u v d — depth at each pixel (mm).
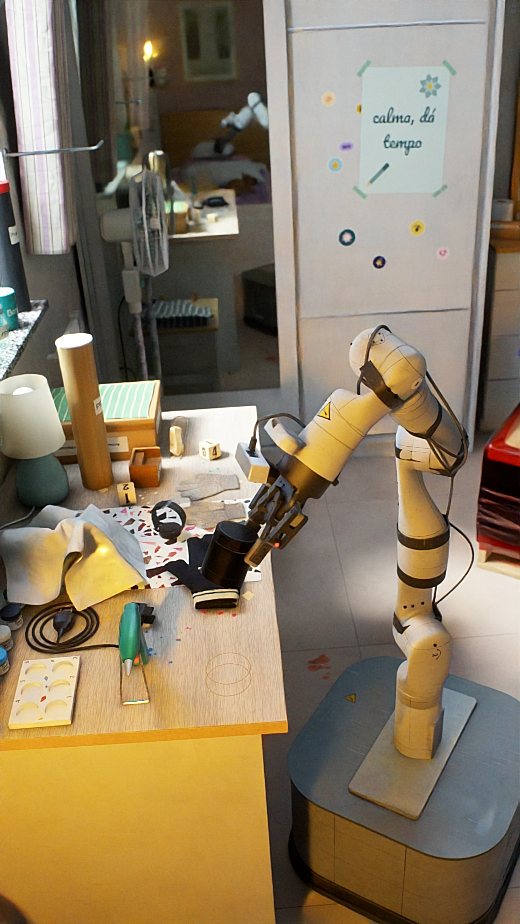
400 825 1524
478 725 1727
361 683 1858
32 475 1725
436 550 1408
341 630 2463
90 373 1697
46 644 1375
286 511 1079
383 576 2684
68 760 1264
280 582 2687
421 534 1396
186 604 1450
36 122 2081
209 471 1865
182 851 1387
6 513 1753
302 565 2762
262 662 1310
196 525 1670
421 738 1619
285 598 2612
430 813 1543
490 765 1633
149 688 1272
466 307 3107
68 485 1795
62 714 1218
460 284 3063
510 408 3438
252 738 1257
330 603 2578
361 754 1679
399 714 1622
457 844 1480
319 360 3189
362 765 1642
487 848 1469
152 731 1197
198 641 1363
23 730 1207
